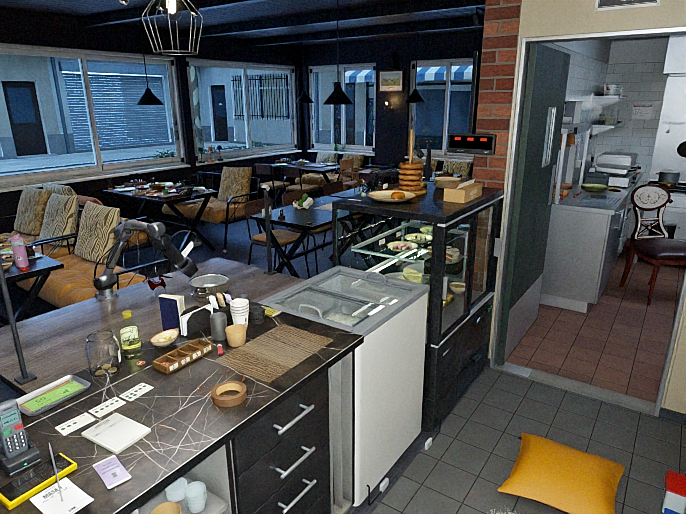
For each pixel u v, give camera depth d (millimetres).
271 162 8772
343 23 6228
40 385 1899
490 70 2898
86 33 5802
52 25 5489
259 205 4962
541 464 2289
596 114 5700
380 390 2162
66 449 1265
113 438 1292
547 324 4054
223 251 6003
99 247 4029
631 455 2562
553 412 2917
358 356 1953
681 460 2525
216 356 1721
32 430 1339
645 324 4044
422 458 2549
